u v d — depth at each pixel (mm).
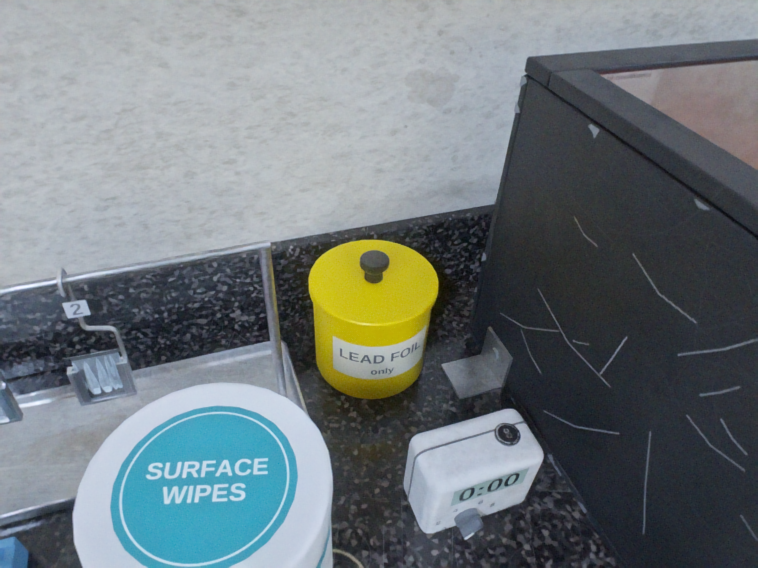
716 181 245
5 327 438
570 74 337
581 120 322
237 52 377
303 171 455
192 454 239
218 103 396
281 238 493
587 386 367
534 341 421
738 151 483
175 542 210
